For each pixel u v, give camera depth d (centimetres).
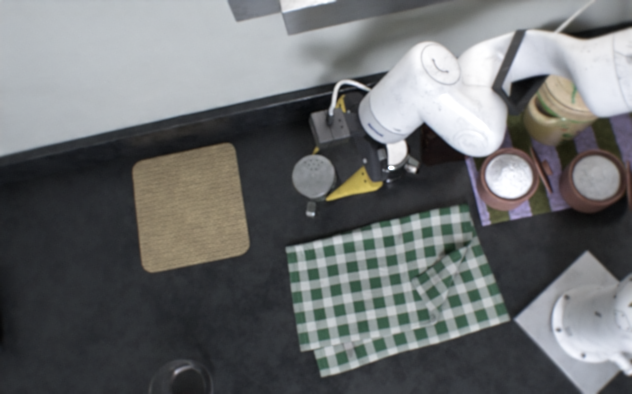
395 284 104.1
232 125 110.2
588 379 95.7
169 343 105.7
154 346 105.9
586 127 97.0
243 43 87.9
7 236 113.9
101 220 112.8
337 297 104.6
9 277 111.8
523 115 106.8
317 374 101.9
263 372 102.9
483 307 101.8
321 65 98.9
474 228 105.2
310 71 100.2
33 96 90.9
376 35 92.7
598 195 97.9
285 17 79.5
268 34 86.9
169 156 114.2
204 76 95.2
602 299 80.6
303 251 106.3
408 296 103.4
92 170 115.5
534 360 98.9
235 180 111.7
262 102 105.6
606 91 60.6
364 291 104.3
